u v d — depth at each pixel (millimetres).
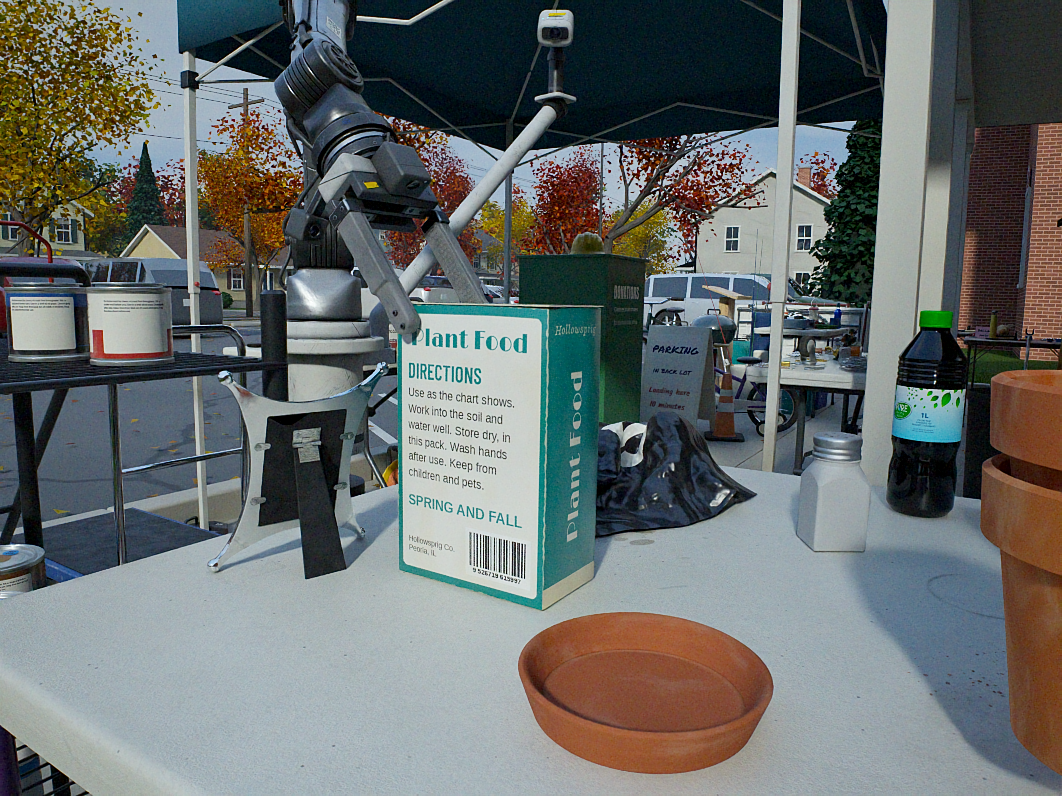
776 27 3247
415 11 3141
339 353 1033
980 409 2824
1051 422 240
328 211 537
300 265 1060
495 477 495
